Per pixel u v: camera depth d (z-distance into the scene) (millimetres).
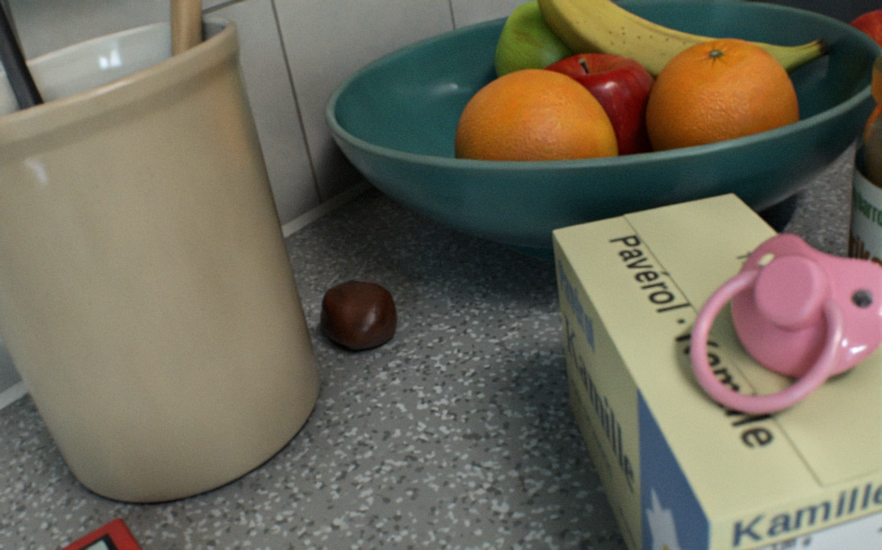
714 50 363
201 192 253
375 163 347
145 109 230
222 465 286
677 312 212
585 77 400
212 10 417
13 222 230
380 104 475
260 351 286
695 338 186
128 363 257
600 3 431
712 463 162
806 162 306
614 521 248
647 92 403
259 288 282
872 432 158
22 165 221
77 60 317
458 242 437
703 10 499
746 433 167
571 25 435
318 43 476
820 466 153
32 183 224
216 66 250
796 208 406
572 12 432
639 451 198
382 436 305
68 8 356
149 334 255
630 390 196
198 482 285
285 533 267
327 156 501
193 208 251
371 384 336
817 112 408
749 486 154
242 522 275
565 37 447
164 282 251
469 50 528
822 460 155
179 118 240
